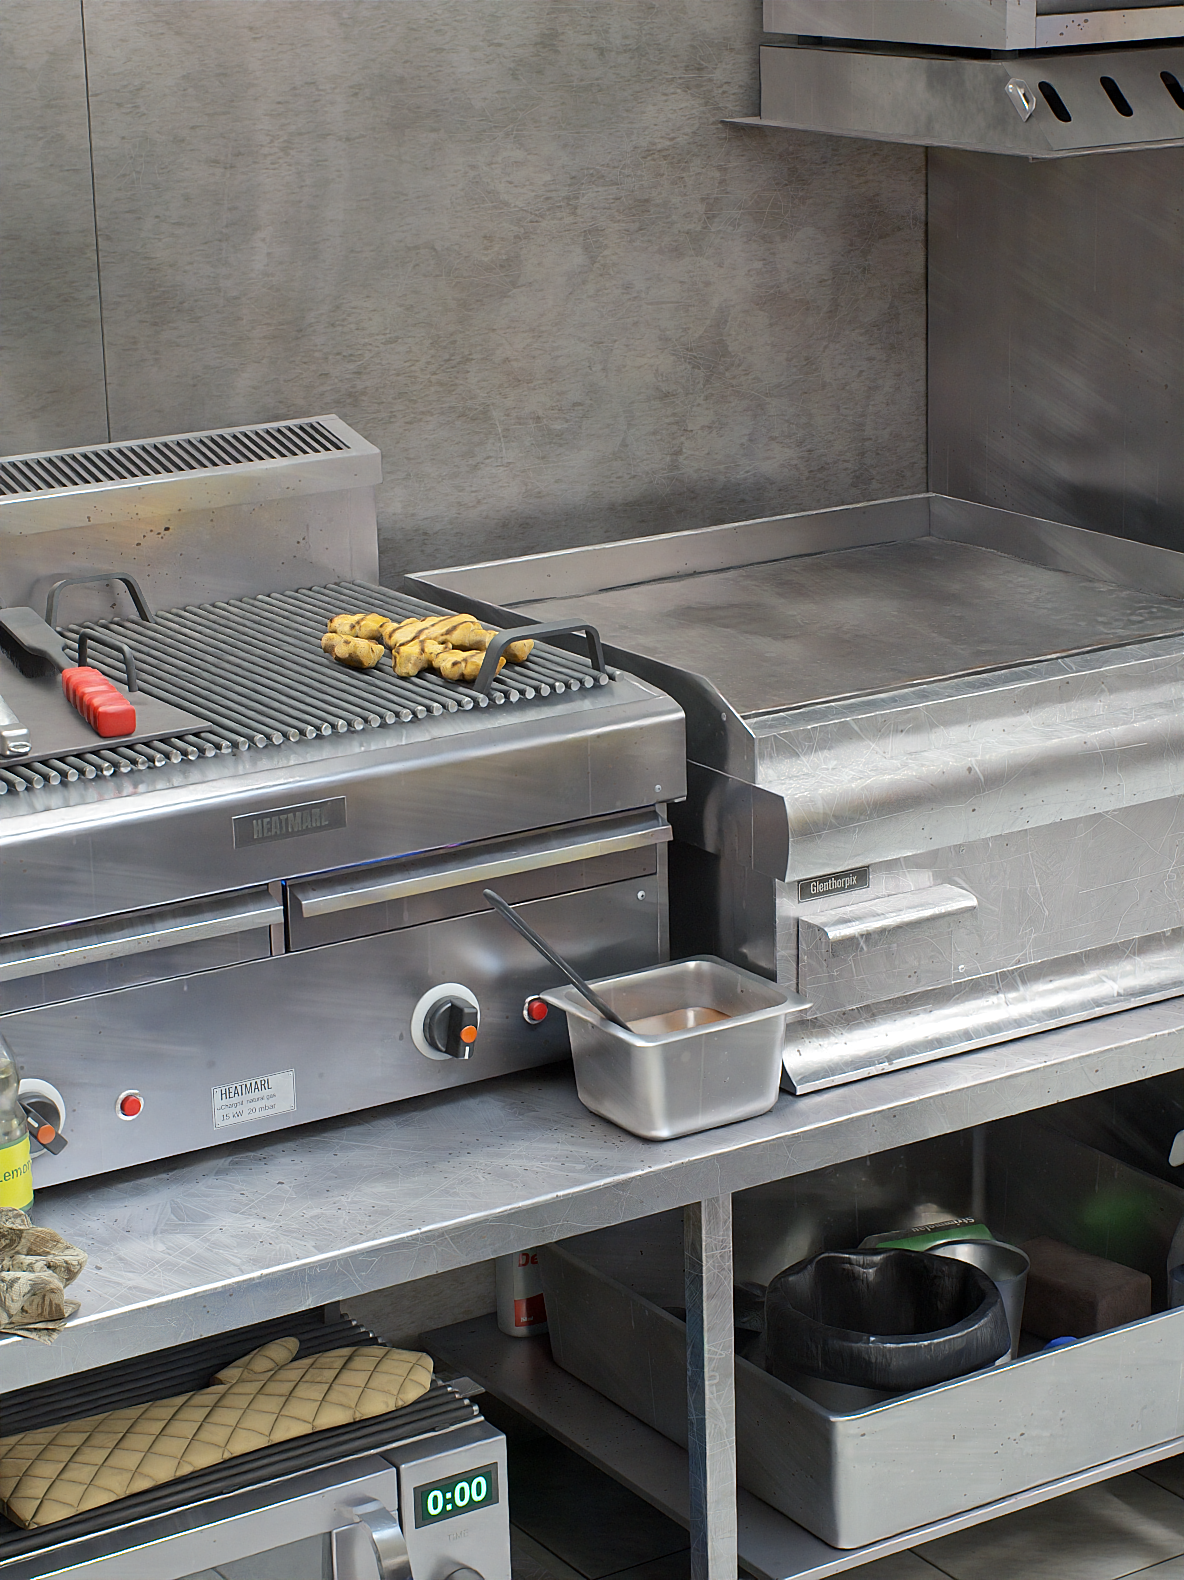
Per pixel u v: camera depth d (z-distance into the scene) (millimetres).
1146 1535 3609
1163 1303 3605
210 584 3290
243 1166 2851
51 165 3230
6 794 2724
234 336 3368
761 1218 3681
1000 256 3684
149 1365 3017
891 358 3798
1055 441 3659
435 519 3533
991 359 3725
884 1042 3022
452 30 3423
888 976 3007
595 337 3588
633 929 3027
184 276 3326
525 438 3569
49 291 3255
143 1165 2858
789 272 3701
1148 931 3179
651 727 2954
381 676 3003
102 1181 2827
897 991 3017
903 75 3391
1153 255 3483
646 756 2957
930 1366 3177
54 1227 2739
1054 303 3623
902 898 2996
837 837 2934
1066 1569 3545
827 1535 3167
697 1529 2984
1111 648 3246
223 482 3265
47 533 3189
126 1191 2806
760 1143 2881
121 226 3280
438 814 2858
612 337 3599
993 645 3251
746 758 2942
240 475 3273
